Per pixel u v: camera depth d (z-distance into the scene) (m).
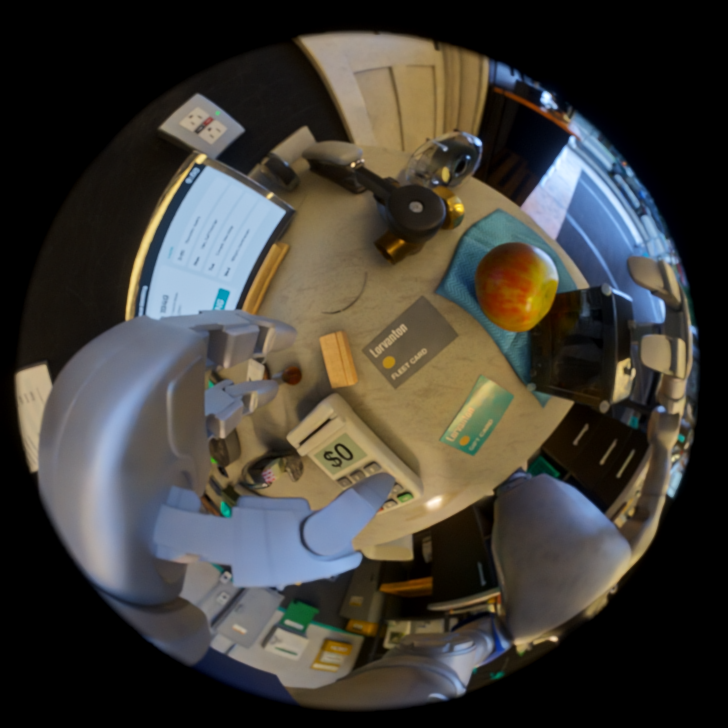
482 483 0.145
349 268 0.154
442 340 0.141
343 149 0.075
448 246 0.123
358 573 1.029
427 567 0.906
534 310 0.065
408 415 0.161
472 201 0.100
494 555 0.112
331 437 0.155
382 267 0.145
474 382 0.138
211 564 0.448
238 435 0.253
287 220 0.145
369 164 0.118
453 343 0.139
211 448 0.225
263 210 0.118
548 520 0.076
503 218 0.092
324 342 0.158
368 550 0.845
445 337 0.140
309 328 0.177
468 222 0.109
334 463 0.160
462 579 0.377
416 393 0.156
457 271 0.124
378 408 0.169
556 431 0.610
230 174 0.063
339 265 0.157
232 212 0.098
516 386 0.124
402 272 0.141
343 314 0.164
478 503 0.882
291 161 0.136
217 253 0.118
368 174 0.068
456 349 0.139
